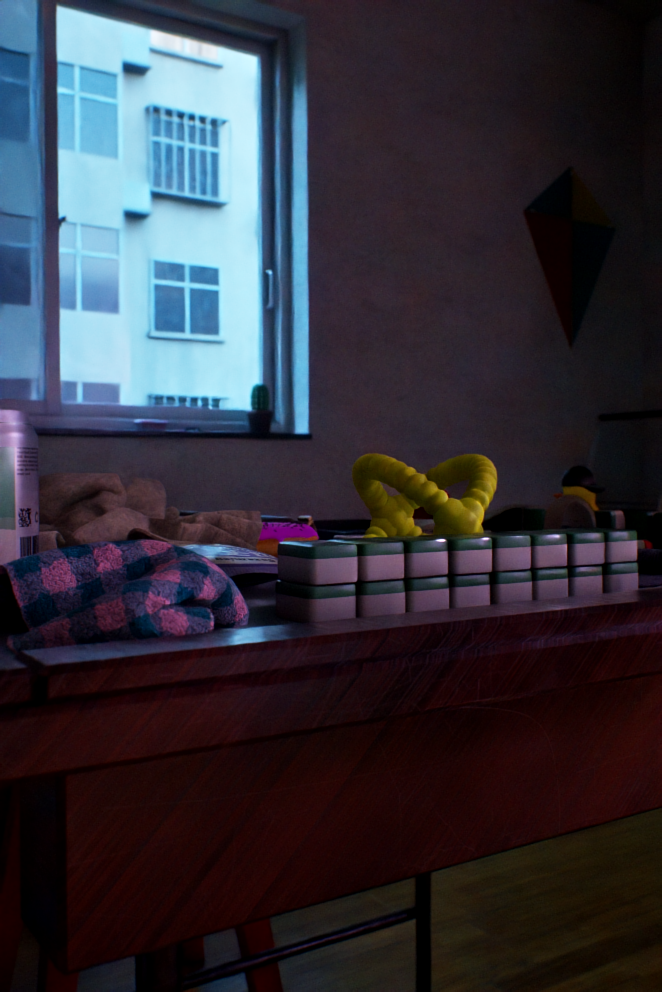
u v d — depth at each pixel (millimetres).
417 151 3222
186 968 1662
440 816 472
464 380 3343
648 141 3789
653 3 3643
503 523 1167
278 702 389
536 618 465
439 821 472
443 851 474
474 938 1765
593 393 3682
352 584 518
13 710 336
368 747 449
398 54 3176
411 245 3214
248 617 538
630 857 2135
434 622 437
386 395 3167
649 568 728
